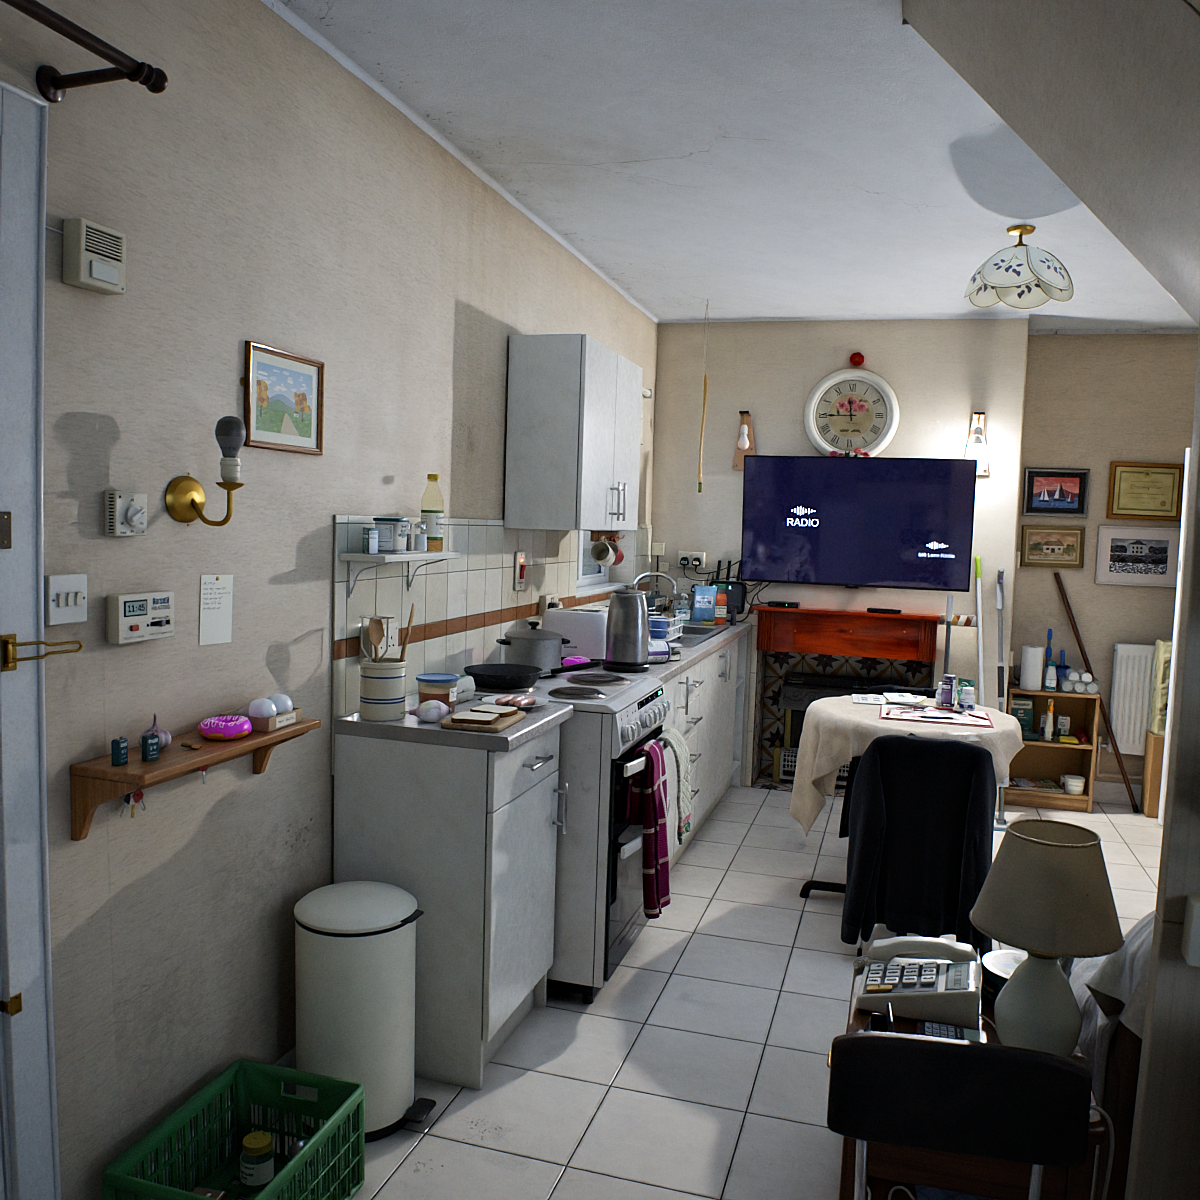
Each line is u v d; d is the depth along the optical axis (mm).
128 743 1911
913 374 5286
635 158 3136
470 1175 2204
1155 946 1347
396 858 2575
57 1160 1739
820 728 3691
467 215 3225
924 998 1742
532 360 3572
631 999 3078
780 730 5921
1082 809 5325
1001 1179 1485
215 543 2130
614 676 3417
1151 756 5224
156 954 2010
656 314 5498
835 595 5475
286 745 2420
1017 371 5134
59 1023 1769
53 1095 1728
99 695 1834
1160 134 1607
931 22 2071
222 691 2178
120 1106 1923
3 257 1557
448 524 3206
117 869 1896
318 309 2450
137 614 1870
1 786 1613
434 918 2554
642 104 2721
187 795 2083
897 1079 1345
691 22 2254
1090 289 4539
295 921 2348
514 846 2641
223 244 2095
